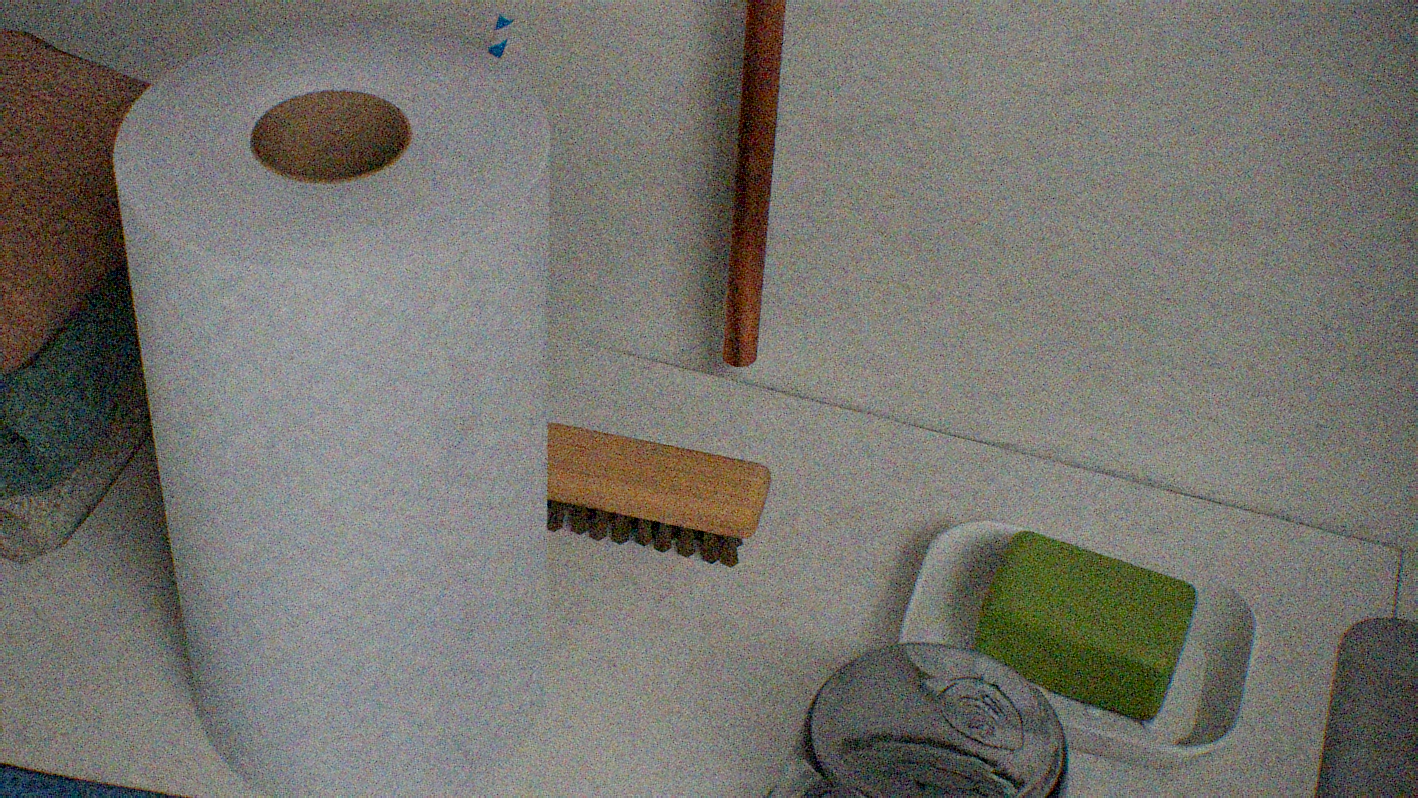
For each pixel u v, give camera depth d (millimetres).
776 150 816
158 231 586
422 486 632
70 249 749
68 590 802
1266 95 724
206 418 622
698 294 874
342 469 620
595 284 890
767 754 746
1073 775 738
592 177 856
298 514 633
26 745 746
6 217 742
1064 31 739
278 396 603
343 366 595
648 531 818
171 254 587
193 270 585
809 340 868
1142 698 732
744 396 884
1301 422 803
